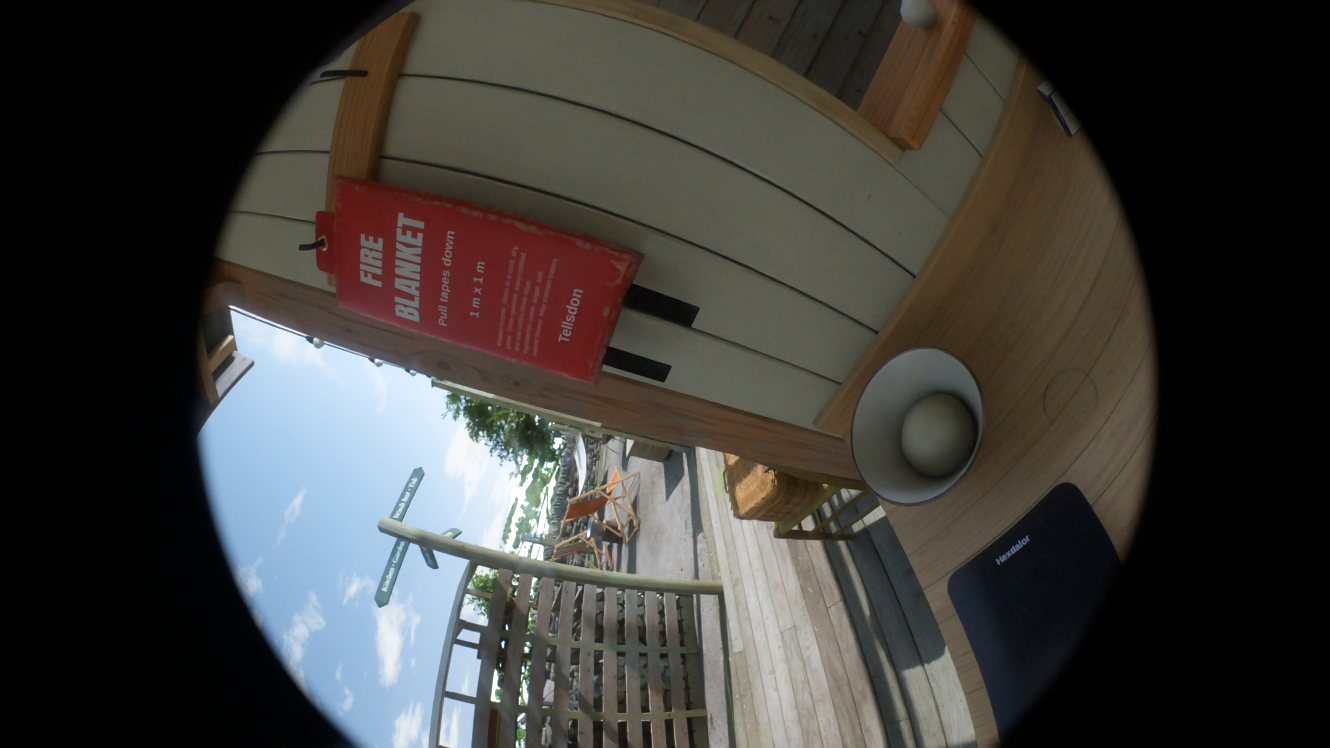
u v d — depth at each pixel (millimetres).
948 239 315
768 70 225
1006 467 248
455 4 148
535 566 1788
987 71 189
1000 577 204
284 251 247
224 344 445
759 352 421
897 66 239
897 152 268
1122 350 138
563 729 1382
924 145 263
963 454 280
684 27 198
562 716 1449
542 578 2151
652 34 203
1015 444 245
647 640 2075
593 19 189
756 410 470
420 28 153
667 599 2398
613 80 227
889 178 289
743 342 402
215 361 407
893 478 336
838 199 304
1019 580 185
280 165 179
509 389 414
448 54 182
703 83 235
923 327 388
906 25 214
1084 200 165
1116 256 136
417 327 288
